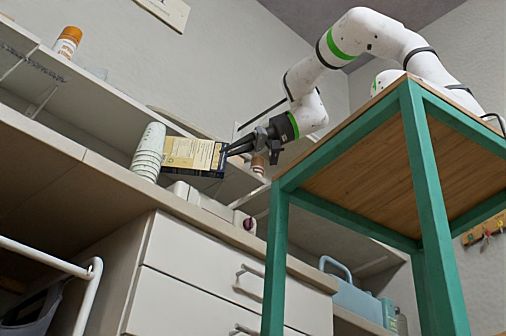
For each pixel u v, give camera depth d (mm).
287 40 3162
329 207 1118
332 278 1494
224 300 1213
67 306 1183
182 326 1092
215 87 2421
